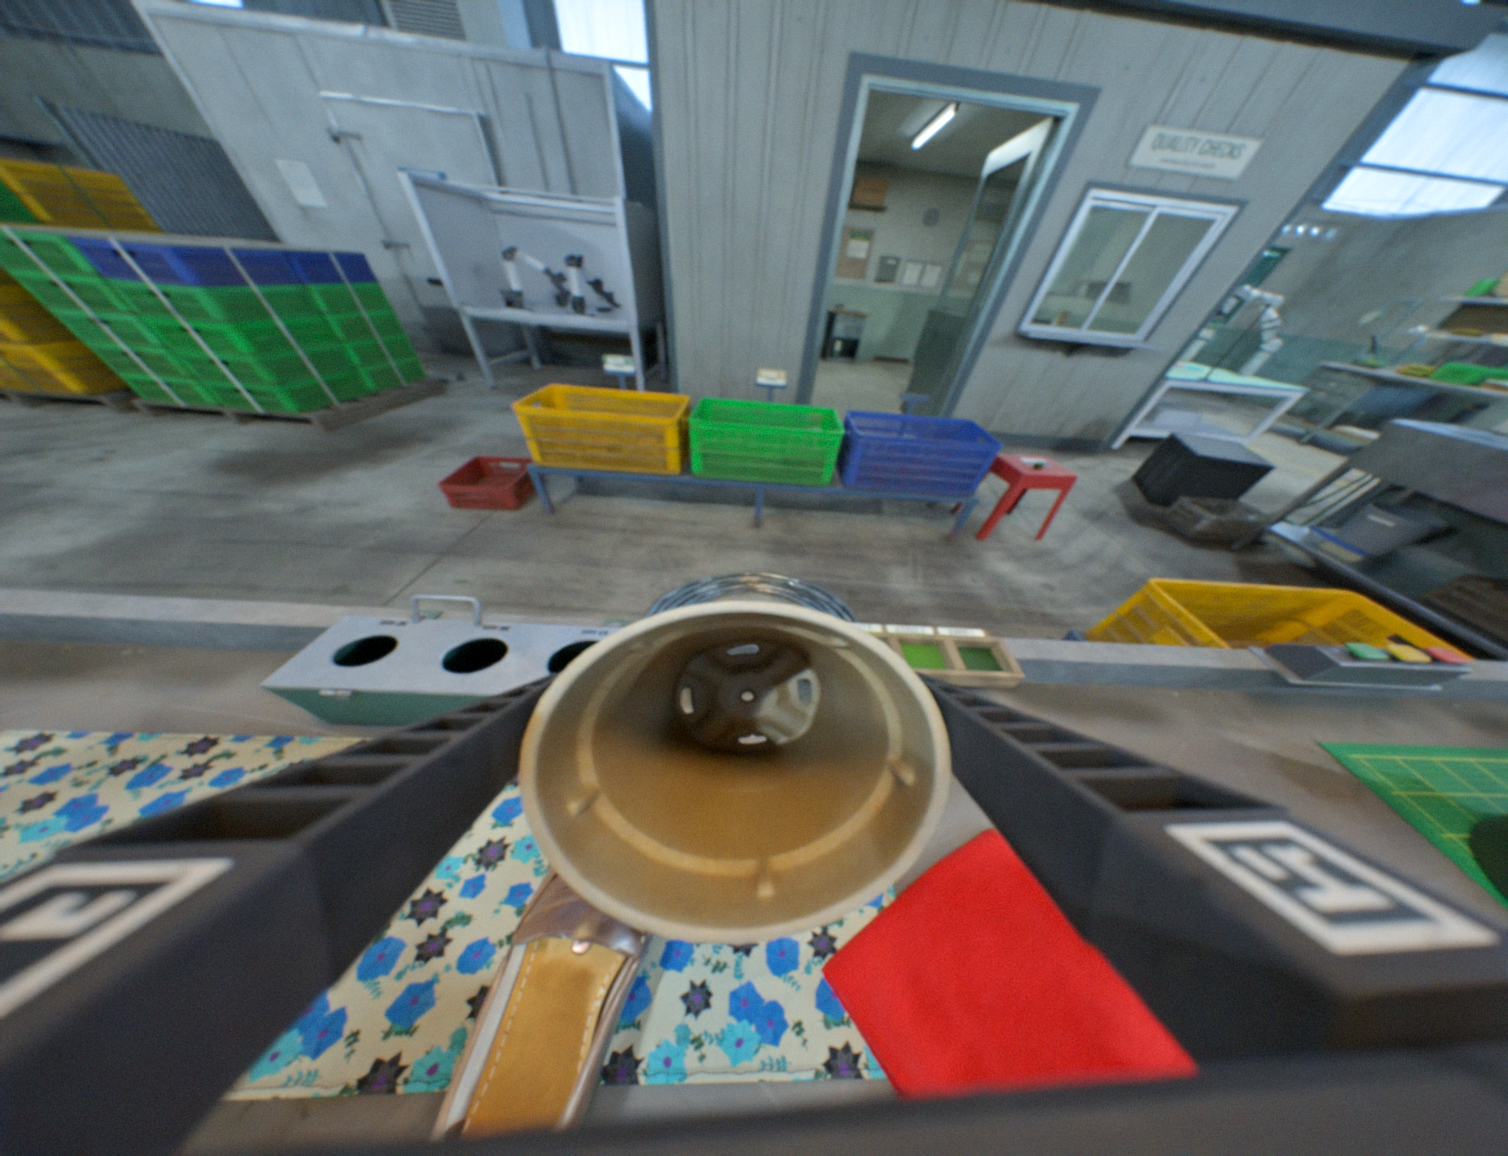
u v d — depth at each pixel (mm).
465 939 315
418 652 415
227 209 3876
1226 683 579
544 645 436
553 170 3428
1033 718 90
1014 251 2555
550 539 1855
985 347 2987
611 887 93
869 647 101
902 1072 270
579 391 1934
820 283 2684
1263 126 2168
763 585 1687
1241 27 1930
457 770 74
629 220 2857
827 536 2086
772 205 2402
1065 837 64
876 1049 279
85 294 2037
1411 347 4282
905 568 1914
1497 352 4547
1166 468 2772
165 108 4687
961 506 2511
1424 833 446
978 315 2839
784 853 111
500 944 314
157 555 1550
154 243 1878
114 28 4342
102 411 2546
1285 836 52
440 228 2953
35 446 2128
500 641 480
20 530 1596
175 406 2480
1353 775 500
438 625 446
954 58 1998
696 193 2357
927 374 3642
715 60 2002
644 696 145
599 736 116
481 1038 263
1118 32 1941
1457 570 1942
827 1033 292
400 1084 259
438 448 2534
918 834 96
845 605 1628
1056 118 2191
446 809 71
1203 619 1304
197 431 2435
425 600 1481
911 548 2063
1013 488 1982
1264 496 3119
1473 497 1583
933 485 1913
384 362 2977
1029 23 1921
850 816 114
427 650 418
